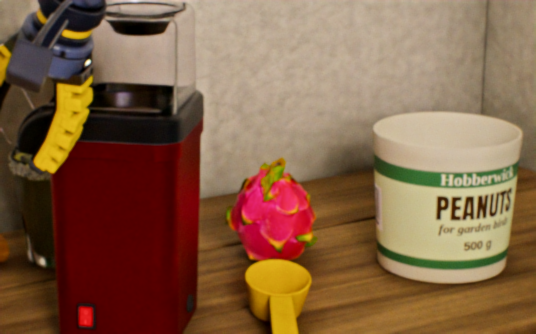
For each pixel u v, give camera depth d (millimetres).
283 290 1238
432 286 1294
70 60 993
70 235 1127
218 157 1557
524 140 1684
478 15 1706
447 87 1706
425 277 1301
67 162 1111
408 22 1652
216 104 1540
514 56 1678
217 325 1200
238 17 1529
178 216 1125
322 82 1607
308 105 1604
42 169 1041
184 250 1155
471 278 1301
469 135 1380
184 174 1133
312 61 1593
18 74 904
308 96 1601
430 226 1284
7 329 1188
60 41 988
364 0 1612
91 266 1132
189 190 1156
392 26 1641
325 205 1522
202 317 1223
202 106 1175
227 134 1556
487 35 1712
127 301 1135
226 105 1547
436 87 1697
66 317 1149
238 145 1567
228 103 1548
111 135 1097
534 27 1644
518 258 1369
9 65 904
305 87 1596
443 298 1266
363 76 1636
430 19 1668
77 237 1127
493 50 1707
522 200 1549
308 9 1574
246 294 1271
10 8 1390
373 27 1627
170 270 1129
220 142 1554
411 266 1304
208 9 1507
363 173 1639
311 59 1592
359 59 1627
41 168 1041
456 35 1695
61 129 1024
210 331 1188
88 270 1133
